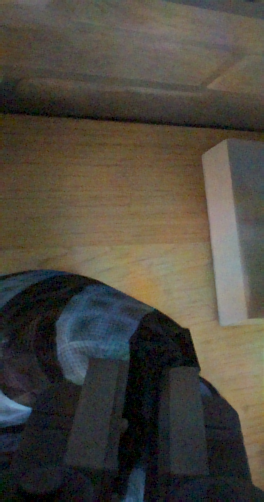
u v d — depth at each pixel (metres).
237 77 0.478
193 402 0.109
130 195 0.468
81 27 0.384
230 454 0.104
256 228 0.481
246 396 0.482
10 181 0.424
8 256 0.412
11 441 0.202
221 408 0.117
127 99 0.485
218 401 0.120
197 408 0.107
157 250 0.470
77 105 0.481
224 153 0.484
